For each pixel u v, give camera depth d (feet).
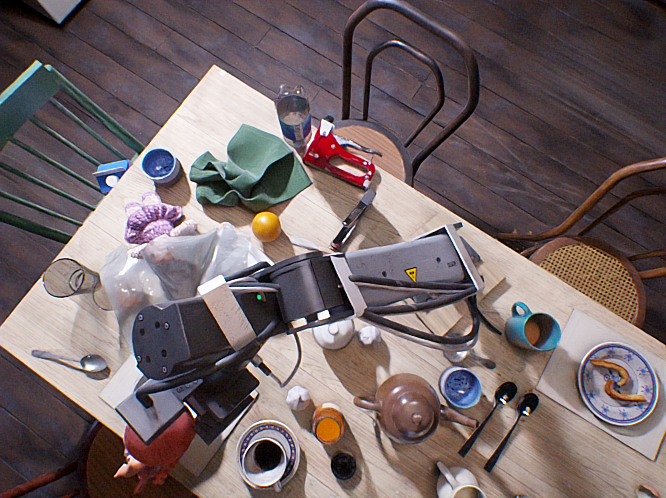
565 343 2.882
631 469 2.733
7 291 5.399
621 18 6.347
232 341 1.010
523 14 6.344
